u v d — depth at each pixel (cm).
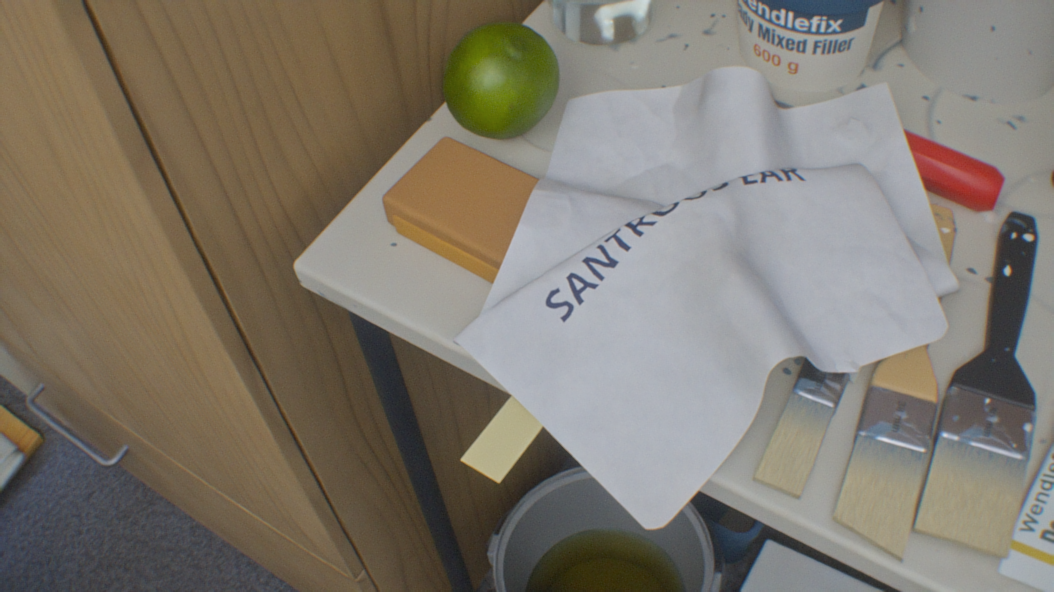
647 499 53.3
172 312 64.9
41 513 135.1
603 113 66.2
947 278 54.6
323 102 62.4
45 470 139.0
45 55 46.9
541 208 58.0
